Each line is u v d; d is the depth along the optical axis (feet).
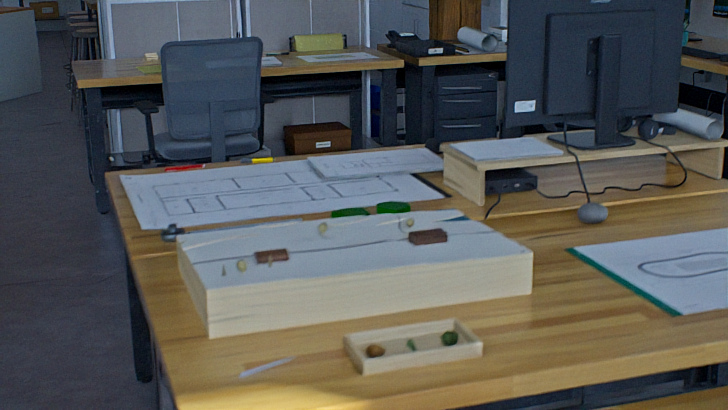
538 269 7.734
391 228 7.891
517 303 7.069
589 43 9.677
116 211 9.506
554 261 7.905
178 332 6.667
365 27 21.331
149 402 11.001
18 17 29.592
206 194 9.920
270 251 7.067
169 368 6.138
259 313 6.623
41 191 19.581
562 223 8.863
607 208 9.287
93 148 17.642
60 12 47.515
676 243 8.265
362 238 7.596
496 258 7.081
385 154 11.262
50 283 14.637
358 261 7.006
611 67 9.651
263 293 6.593
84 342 12.584
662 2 9.936
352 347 6.174
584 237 8.474
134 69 18.228
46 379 11.593
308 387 5.862
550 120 9.896
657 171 10.570
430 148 11.508
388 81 19.034
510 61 9.588
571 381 6.104
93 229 17.142
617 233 8.566
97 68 18.413
